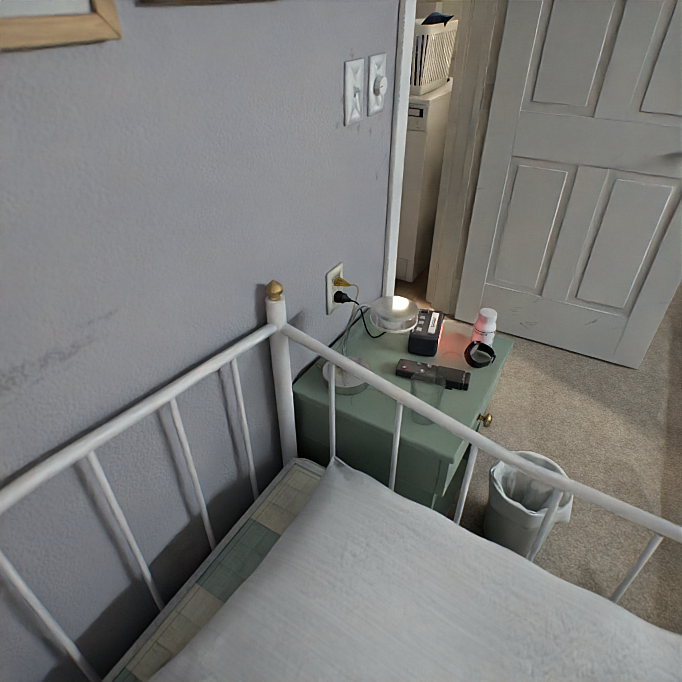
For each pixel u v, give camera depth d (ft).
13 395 1.808
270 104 2.537
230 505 3.461
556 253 6.458
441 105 7.301
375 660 2.052
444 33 7.048
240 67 2.280
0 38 1.370
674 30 4.762
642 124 5.275
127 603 2.782
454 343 4.056
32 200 1.653
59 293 1.842
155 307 2.279
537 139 5.849
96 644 2.656
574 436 5.812
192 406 2.745
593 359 7.004
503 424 5.970
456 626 2.211
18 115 1.538
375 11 3.127
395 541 2.495
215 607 2.640
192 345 2.586
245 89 2.350
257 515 3.097
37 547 2.115
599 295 6.479
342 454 3.755
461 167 6.612
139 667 2.408
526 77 5.567
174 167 2.126
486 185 6.431
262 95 2.465
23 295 1.726
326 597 2.256
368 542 2.486
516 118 5.839
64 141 1.685
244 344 2.794
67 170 1.725
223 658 2.108
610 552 4.627
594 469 5.418
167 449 2.671
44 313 1.814
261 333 2.915
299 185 2.988
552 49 5.316
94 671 2.549
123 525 2.386
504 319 7.359
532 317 7.117
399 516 2.617
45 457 2.010
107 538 2.476
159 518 2.797
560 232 6.291
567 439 5.774
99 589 2.541
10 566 1.898
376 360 3.873
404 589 2.312
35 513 2.052
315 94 2.846
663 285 6.025
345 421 3.517
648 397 6.361
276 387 3.346
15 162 1.572
